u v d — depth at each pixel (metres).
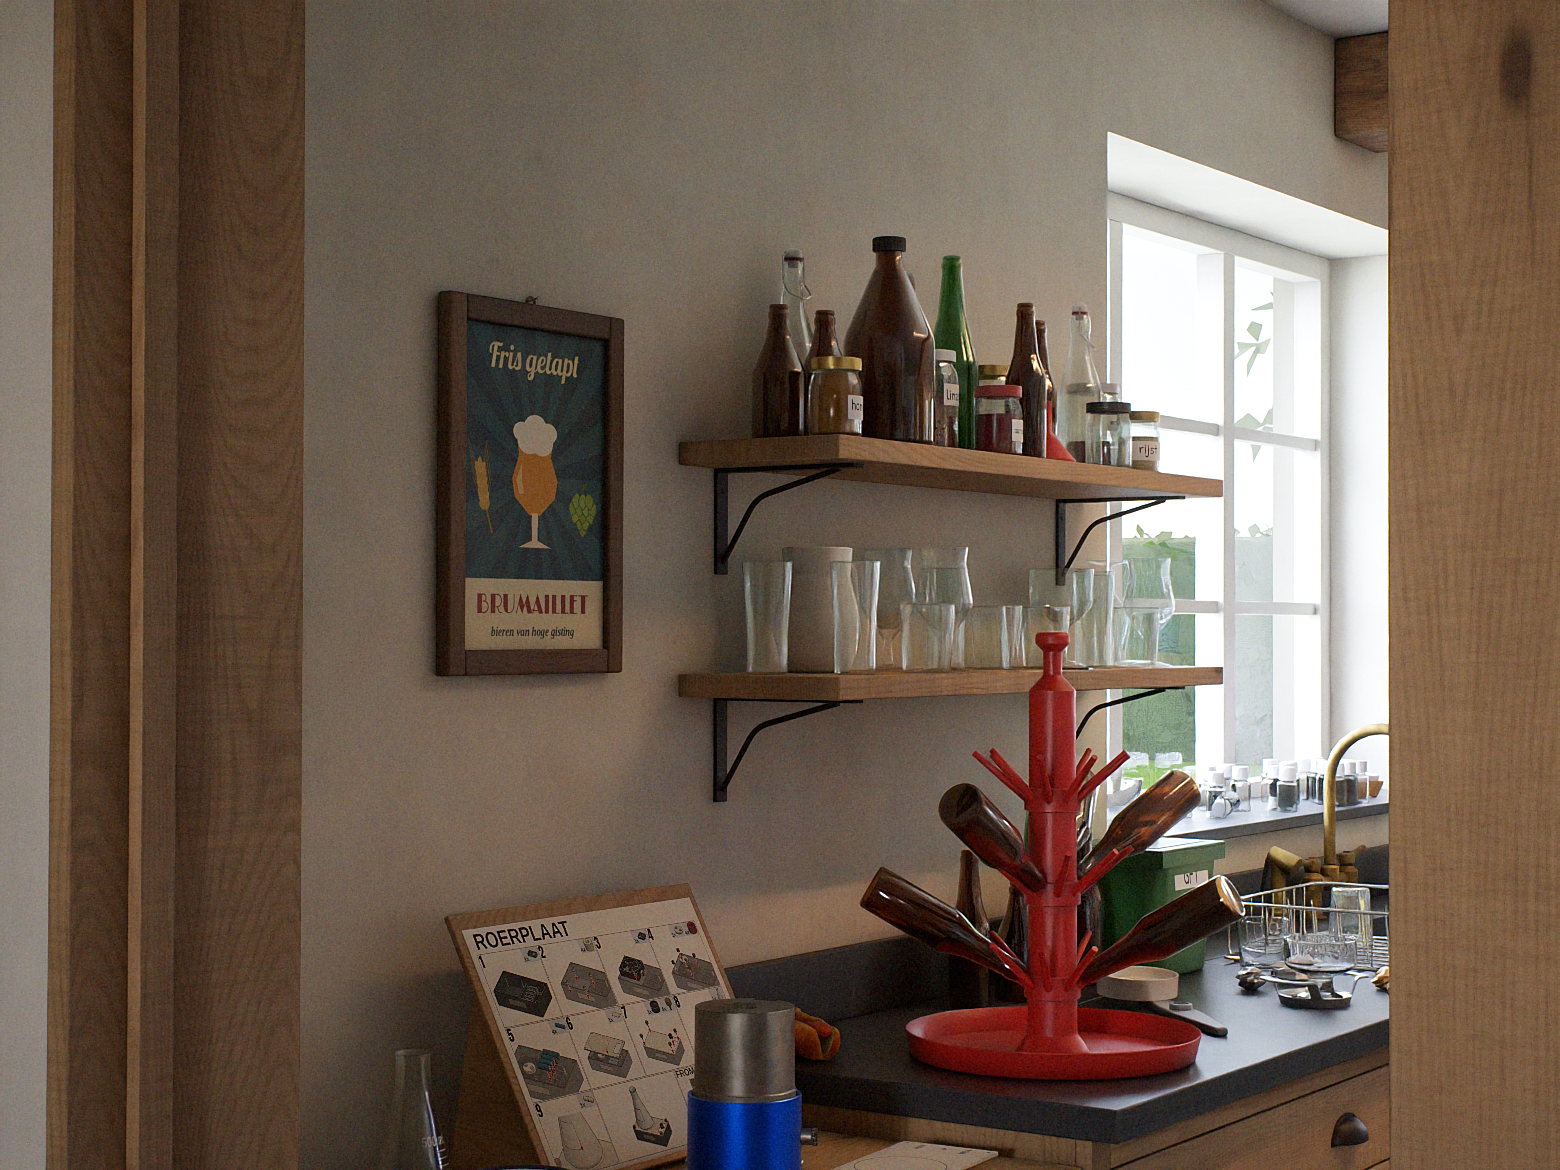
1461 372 1.051
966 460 3.353
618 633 3.100
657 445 3.204
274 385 1.784
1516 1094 1.030
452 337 2.853
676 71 3.243
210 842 1.732
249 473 1.764
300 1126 2.682
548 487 3.006
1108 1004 3.669
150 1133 1.670
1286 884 4.784
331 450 2.726
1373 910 4.907
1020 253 3.988
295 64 1.803
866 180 3.616
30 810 1.661
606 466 3.090
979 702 3.873
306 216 2.697
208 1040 1.729
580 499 3.055
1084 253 4.167
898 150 3.688
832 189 3.543
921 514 3.735
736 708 3.343
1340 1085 3.496
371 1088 2.770
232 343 1.751
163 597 1.682
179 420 1.711
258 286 1.772
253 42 1.770
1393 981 1.070
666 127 3.225
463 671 2.866
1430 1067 1.058
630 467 3.158
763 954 3.391
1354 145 5.140
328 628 2.720
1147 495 3.953
